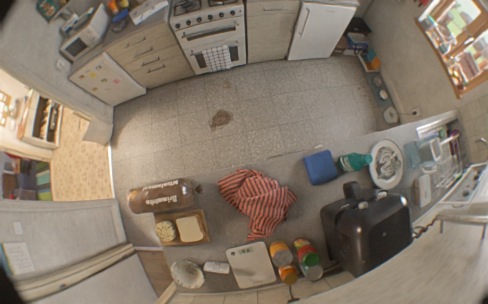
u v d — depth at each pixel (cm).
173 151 165.3
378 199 46.9
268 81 180.5
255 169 72.4
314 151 74.0
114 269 96.7
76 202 92.6
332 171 69.4
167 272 139.3
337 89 180.0
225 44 137.4
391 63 160.5
